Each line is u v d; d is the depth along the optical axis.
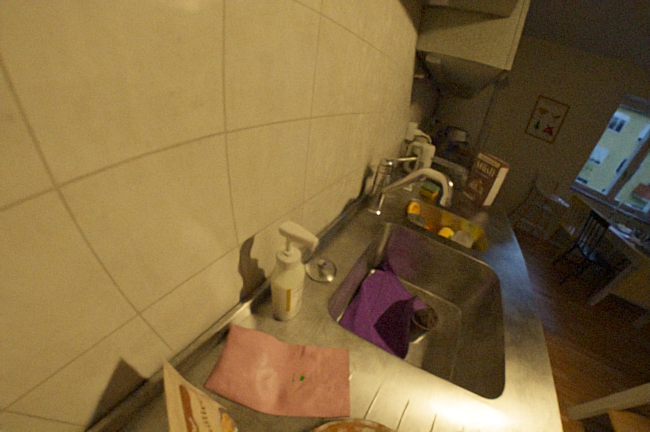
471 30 0.478
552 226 2.197
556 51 1.395
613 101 1.225
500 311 0.385
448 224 0.751
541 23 1.181
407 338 0.473
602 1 0.644
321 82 0.283
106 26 0.076
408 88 0.715
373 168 0.693
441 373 0.428
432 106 1.686
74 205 0.103
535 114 1.848
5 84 0.051
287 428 0.212
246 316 0.345
